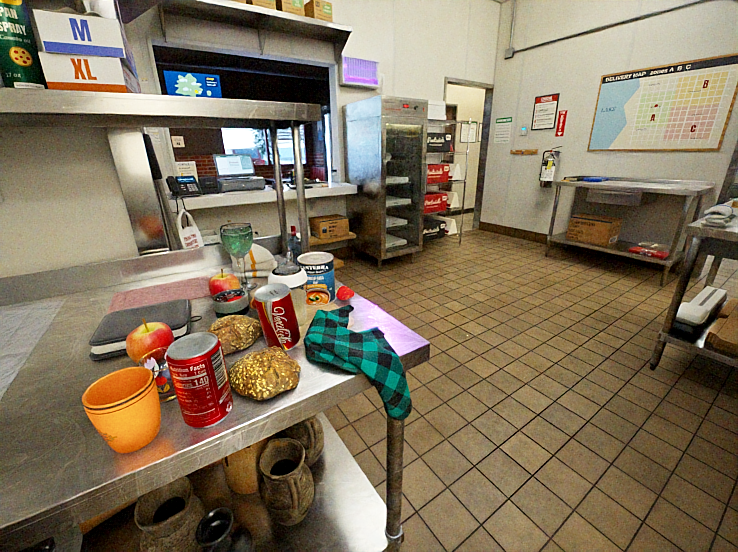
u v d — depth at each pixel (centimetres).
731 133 266.2
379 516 87.0
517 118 425.7
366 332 63.4
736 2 248.0
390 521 79.4
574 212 382.3
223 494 93.4
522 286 294.4
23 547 32.0
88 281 87.8
